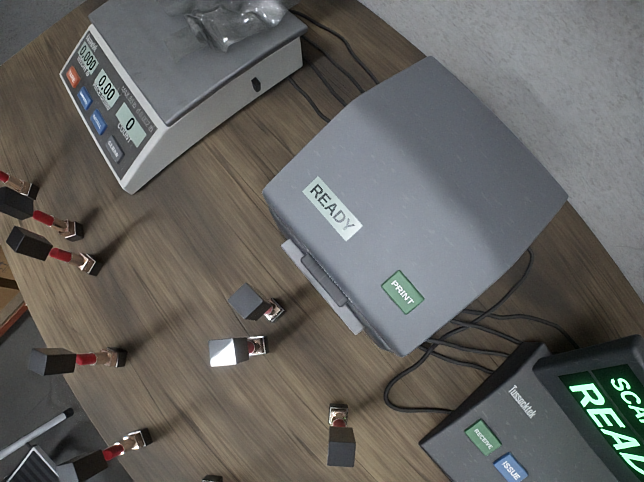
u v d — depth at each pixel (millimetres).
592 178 430
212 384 448
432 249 325
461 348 441
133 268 481
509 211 323
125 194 504
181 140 482
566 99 387
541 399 378
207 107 466
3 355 1332
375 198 338
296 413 440
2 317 1223
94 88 485
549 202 332
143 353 456
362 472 422
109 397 443
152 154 461
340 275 348
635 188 372
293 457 427
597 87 336
